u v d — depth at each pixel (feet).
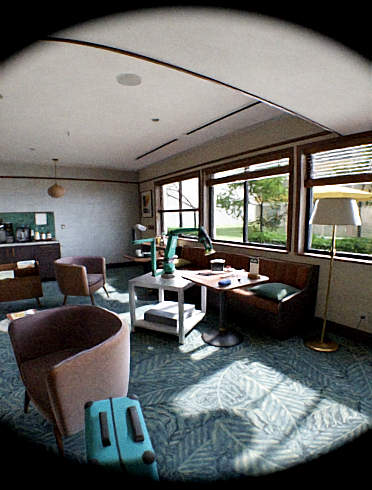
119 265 19.224
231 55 3.349
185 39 2.959
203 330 8.425
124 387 3.979
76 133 10.240
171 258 8.211
